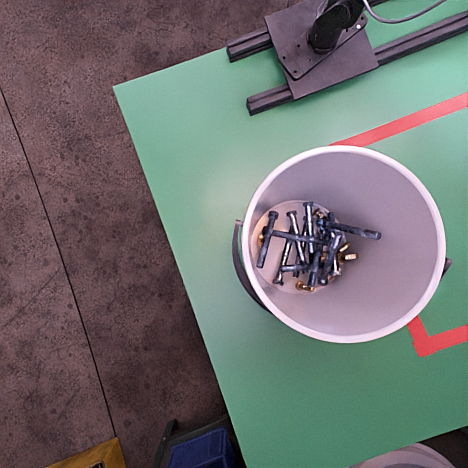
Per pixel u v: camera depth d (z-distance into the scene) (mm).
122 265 1361
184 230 630
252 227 507
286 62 610
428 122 648
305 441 597
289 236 585
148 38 1447
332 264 586
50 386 1320
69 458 1283
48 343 1334
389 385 606
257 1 1462
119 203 1384
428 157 643
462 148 644
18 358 1329
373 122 649
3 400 1316
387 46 629
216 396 1317
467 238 629
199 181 638
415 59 659
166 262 1363
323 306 509
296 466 593
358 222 554
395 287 434
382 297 442
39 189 1389
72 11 1455
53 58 1437
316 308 501
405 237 442
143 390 1318
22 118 1415
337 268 581
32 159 1400
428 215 394
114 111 1419
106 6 1458
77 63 1436
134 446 1301
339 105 652
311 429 599
